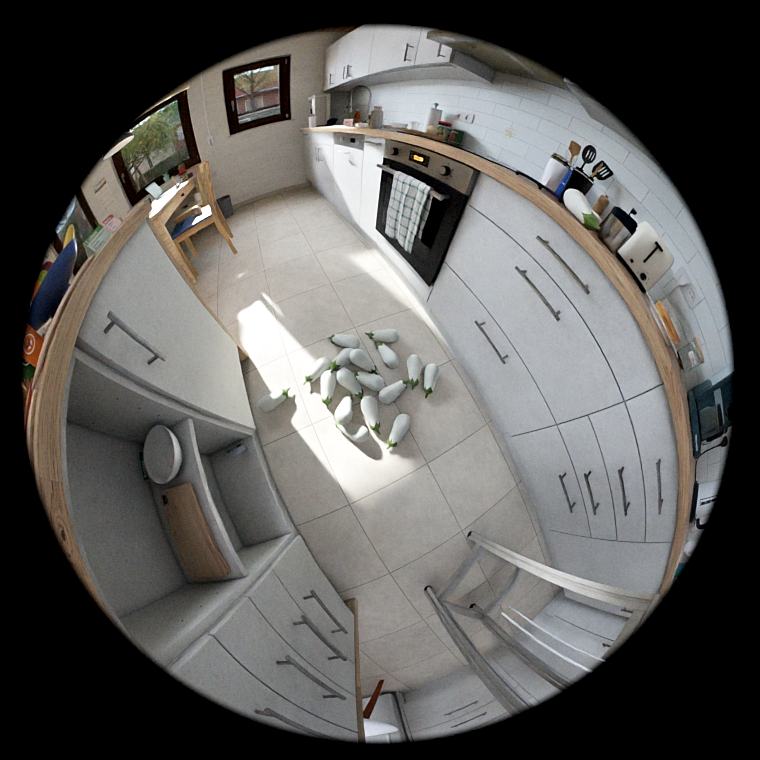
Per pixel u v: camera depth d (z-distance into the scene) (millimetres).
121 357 169
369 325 1136
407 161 556
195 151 657
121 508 157
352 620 452
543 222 331
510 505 848
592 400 402
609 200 239
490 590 657
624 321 244
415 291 1196
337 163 1036
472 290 718
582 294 335
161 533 241
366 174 863
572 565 473
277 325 1087
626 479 282
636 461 251
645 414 225
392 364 994
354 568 698
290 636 195
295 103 709
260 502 627
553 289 414
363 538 758
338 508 798
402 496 842
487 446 955
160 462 306
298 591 361
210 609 125
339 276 1261
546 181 346
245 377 961
